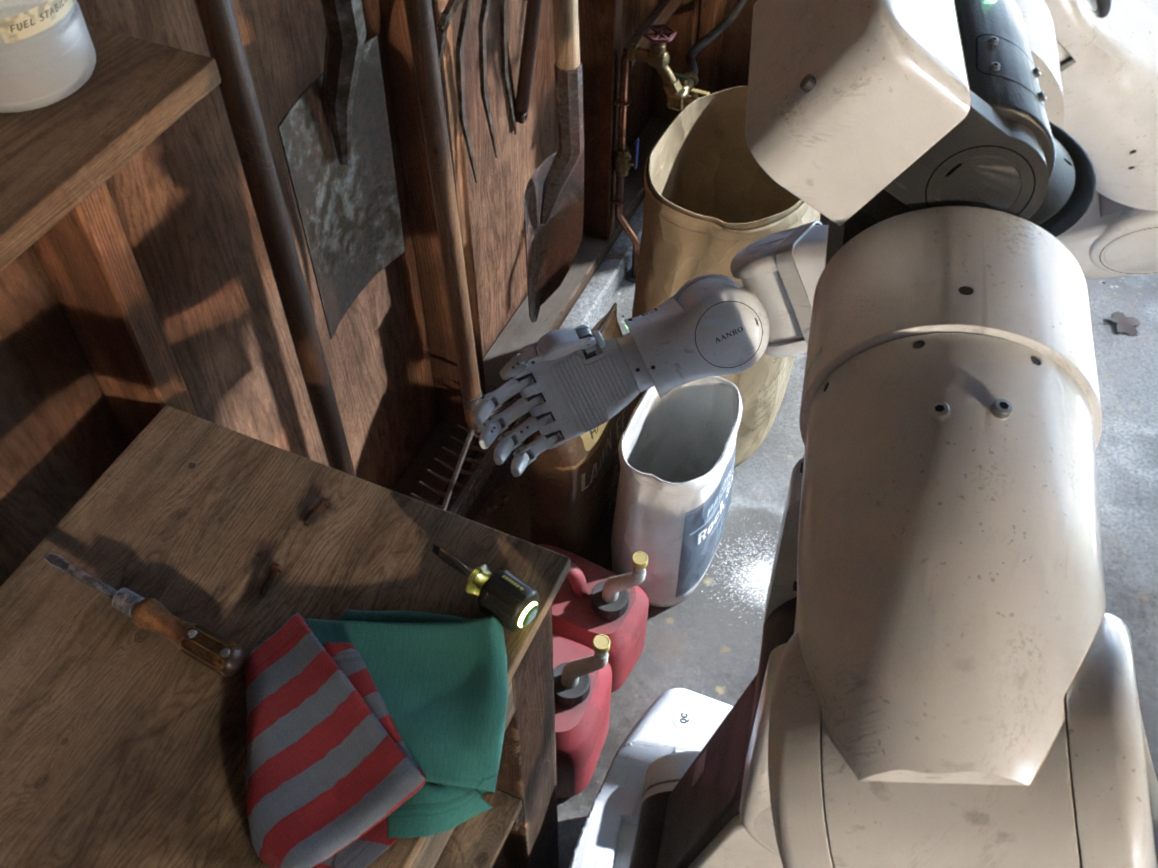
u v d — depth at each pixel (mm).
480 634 916
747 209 2058
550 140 2125
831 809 316
